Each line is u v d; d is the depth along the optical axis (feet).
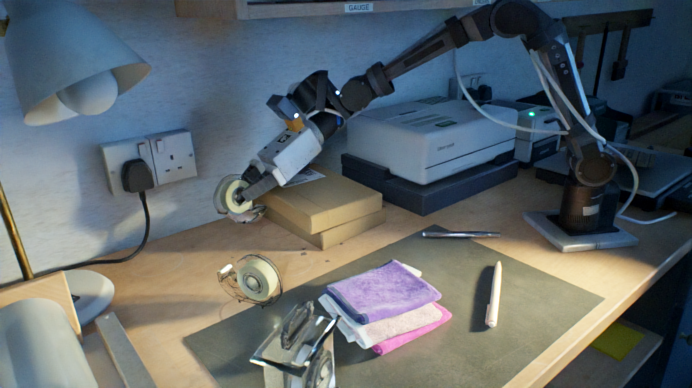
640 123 6.143
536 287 2.299
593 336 2.066
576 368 3.230
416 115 3.356
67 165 2.488
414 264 2.519
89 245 2.676
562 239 2.661
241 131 3.077
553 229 2.774
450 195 3.131
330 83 2.795
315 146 2.746
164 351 1.950
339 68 3.436
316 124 2.756
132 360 1.784
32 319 1.625
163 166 2.701
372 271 2.279
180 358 1.909
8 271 2.457
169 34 2.623
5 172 2.325
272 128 3.220
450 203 3.158
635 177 2.619
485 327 2.034
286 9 2.231
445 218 3.034
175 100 2.748
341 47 3.394
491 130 3.307
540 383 1.810
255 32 2.942
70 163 2.494
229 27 2.828
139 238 2.848
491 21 2.373
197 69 2.778
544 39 2.350
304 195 2.847
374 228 2.927
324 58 3.327
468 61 4.355
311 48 3.235
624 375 3.164
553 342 1.939
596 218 2.706
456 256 2.585
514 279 2.367
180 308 2.217
